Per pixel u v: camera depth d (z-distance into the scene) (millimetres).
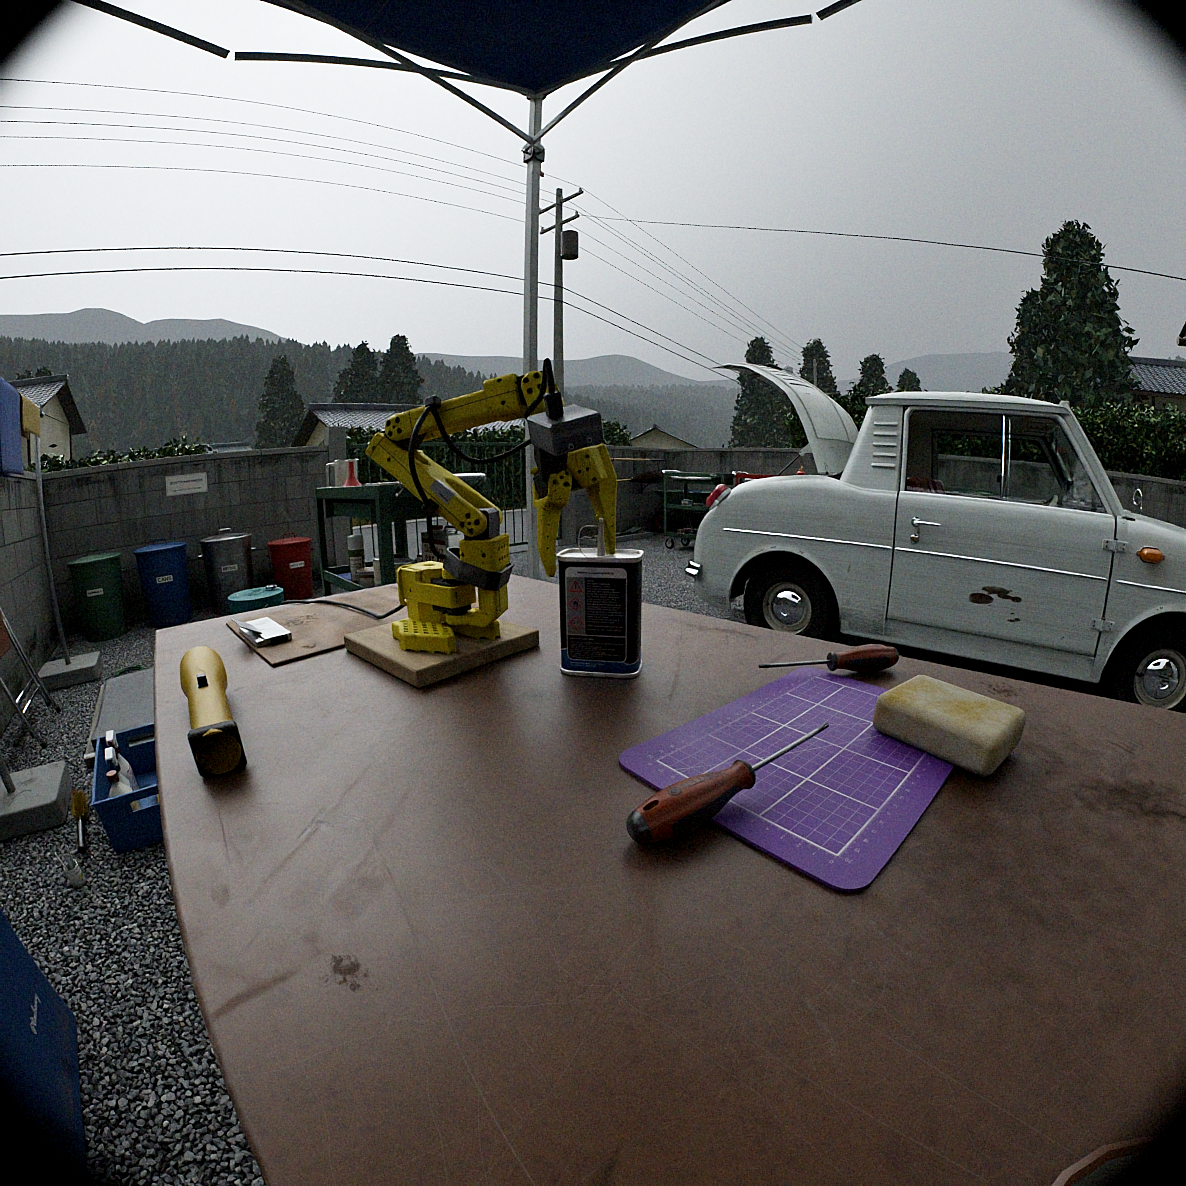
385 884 202
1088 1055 78
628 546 6001
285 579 3478
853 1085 101
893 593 1932
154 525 2932
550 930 183
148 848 915
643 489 7066
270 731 332
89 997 467
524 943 175
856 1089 99
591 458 435
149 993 538
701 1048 125
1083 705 322
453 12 710
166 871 859
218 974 130
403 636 465
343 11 640
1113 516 1272
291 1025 119
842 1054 114
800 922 179
